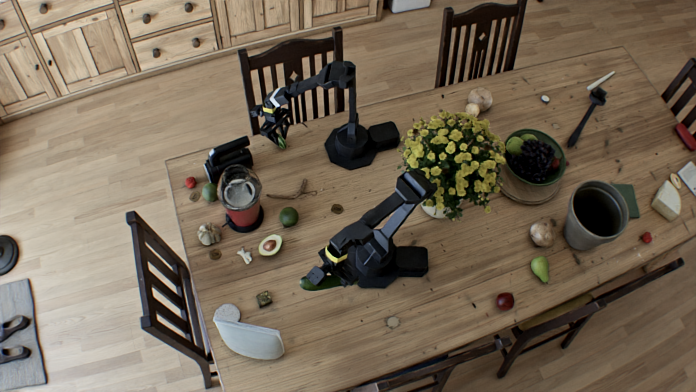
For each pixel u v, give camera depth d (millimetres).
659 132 2410
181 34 3269
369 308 1949
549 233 2018
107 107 3333
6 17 2629
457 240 2095
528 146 2075
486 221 2140
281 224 2109
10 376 2419
